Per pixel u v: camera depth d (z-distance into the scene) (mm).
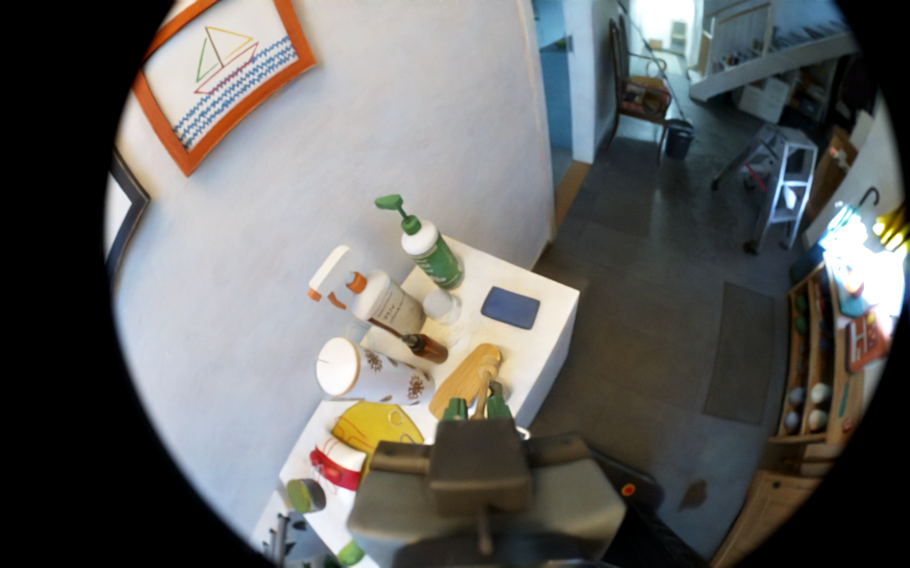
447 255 448
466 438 67
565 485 57
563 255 1478
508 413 118
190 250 150
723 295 1058
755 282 1025
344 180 373
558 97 1774
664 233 1412
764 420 553
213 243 186
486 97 627
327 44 247
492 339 432
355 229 423
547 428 909
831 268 501
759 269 1060
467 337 442
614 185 1754
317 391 390
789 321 789
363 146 384
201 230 165
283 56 193
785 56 1168
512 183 911
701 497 455
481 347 384
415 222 379
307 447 304
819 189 924
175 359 106
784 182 813
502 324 447
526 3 572
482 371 199
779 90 1579
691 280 1179
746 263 1117
